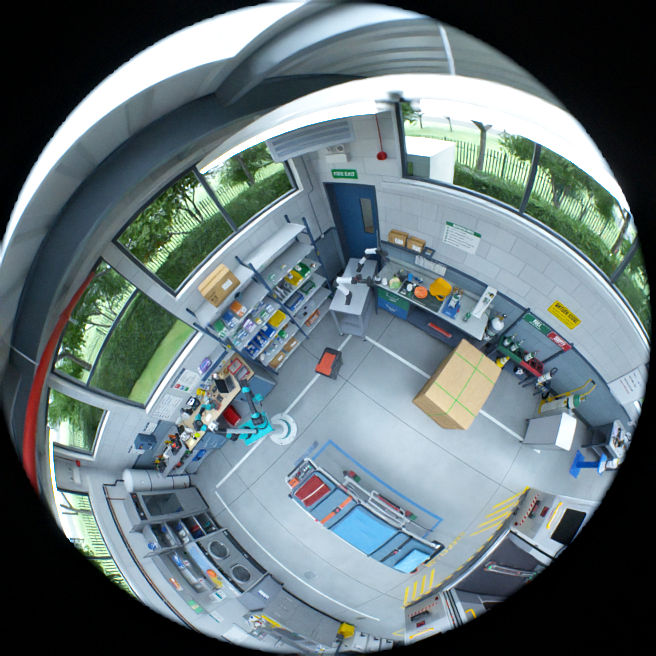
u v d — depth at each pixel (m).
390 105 0.225
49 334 0.517
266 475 2.469
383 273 2.632
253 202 5.294
